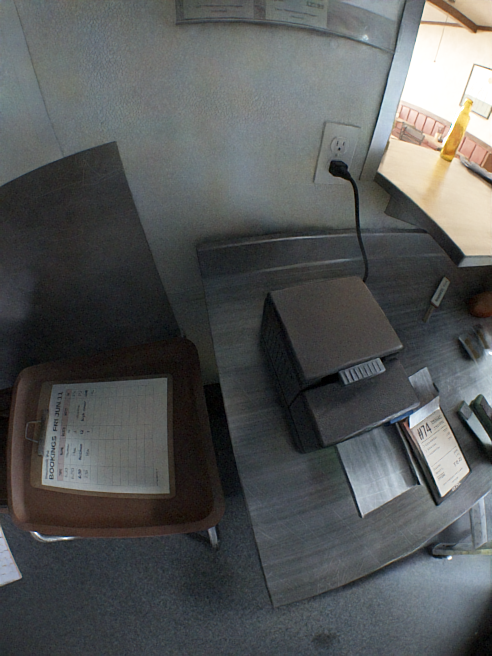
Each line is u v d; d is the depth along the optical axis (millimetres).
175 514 332
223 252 451
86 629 530
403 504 285
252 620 670
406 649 471
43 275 398
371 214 474
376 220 492
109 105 209
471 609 511
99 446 379
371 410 250
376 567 238
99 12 97
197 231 432
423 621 554
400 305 481
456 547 656
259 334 435
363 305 299
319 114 280
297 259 511
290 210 435
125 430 398
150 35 145
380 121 288
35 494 317
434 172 438
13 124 166
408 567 758
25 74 120
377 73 216
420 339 438
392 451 258
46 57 117
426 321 456
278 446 339
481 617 455
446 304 491
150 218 382
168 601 703
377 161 357
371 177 387
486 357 417
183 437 402
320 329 279
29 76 125
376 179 388
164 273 501
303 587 231
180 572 791
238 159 330
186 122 262
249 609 703
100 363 457
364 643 545
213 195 376
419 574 725
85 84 172
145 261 456
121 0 94
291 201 418
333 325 282
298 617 674
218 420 1177
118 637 542
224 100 246
